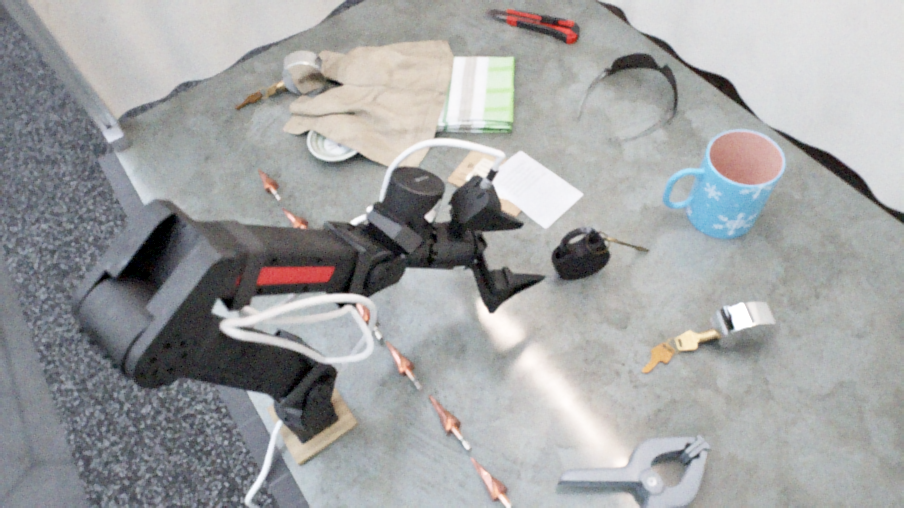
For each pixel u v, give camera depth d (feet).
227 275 1.584
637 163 3.274
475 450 2.597
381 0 4.113
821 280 2.856
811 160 3.195
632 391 2.669
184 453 5.695
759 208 2.838
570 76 3.629
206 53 3.750
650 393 2.658
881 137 2.924
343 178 3.383
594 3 3.929
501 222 2.786
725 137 2.852
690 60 3.584
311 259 1.926
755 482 2.448
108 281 1.601
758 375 2.660
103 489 5.590
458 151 3.413
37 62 8.632
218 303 3.053
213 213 3.334
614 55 3.685
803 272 2.884
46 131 7.937
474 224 2.378
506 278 2.450
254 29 3.876
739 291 2.862
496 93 3.548
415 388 2.754
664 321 2.818
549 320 2.865
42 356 6.316
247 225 1.841
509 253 3.062
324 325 2.946
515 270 3.011
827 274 2.869
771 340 2.733
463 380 2.754
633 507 2.438
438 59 3.678
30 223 7.200
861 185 3.631
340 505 2.531
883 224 2.976
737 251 2.966
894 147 2.875
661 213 3.107
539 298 2.926
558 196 3.207
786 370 2.661
